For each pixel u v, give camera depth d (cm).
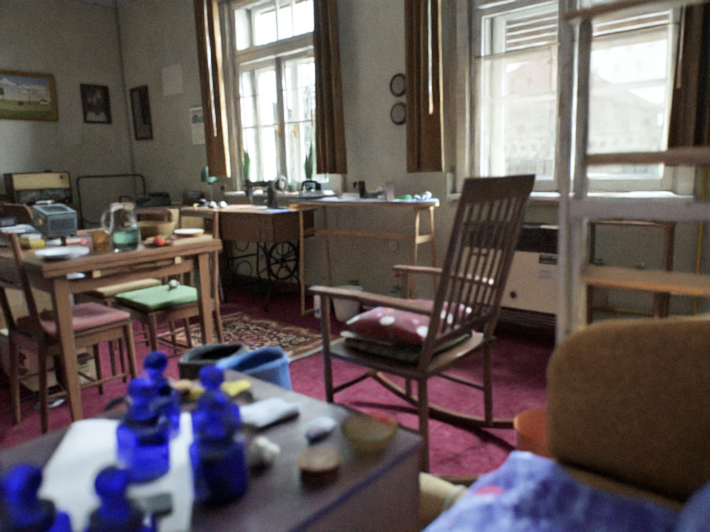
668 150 117.2
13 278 247.9
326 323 202.4
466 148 351.5
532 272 311.2
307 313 410.2
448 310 178.6
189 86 538.4
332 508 101.3
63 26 565.4
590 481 112.0
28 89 545.9
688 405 103.0
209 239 261.8
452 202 365.6
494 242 329.8
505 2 330.8
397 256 403.2
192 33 521.9
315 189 403.9
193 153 551.9
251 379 160.9
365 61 394.3
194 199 507.3
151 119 593.2
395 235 358.9
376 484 112.1
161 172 596.8
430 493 158.6
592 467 118.5
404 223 394.4
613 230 302.2
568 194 127.1
